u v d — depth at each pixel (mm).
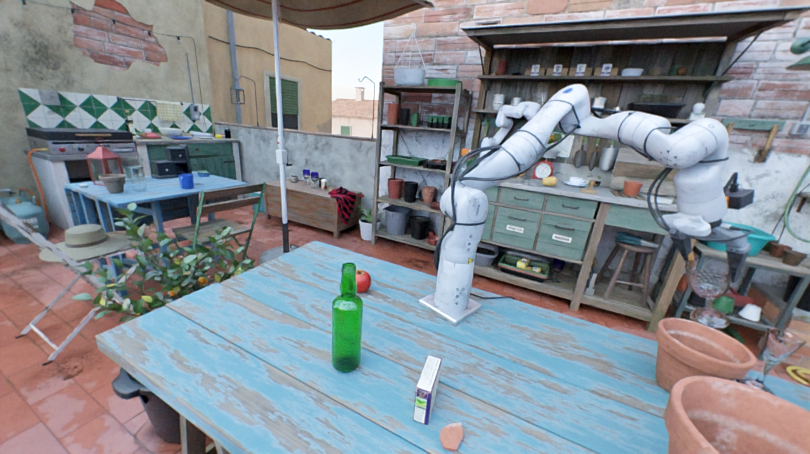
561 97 809
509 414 548
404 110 2725
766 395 399
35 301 1926
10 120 2818
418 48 2667
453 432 498
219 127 4454
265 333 702
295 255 1104
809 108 1872
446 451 477
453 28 2690
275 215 3654
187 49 3969
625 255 2138
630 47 2161
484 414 544
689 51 2032
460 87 2414
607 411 569
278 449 462
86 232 1598
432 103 2951
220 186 2120
